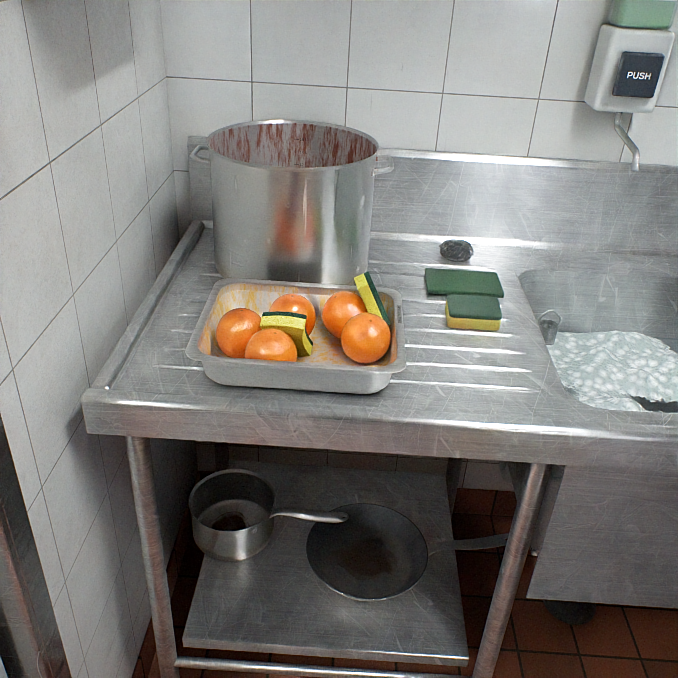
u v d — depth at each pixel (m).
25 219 0.850
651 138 1.440
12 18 0.788
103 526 1.210
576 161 1.460
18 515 0.870
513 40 1.352
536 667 1.618
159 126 1.393
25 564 0.899
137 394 0.979
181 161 1.512
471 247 1.462
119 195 1.183
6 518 0.840
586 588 1.143
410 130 1.454
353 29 1.355
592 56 1.361
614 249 1.547
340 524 1.646
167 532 1.679
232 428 0.980
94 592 1.186
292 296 1.108
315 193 1.161
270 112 1.447
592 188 1.480
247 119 1.457
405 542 1.615
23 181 0.839
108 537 1.241
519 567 1.168
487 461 1.930
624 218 1.513
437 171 1.476
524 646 1.664
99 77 1.059
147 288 1.382
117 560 1.302
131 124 1.221
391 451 0.989
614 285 1.465
